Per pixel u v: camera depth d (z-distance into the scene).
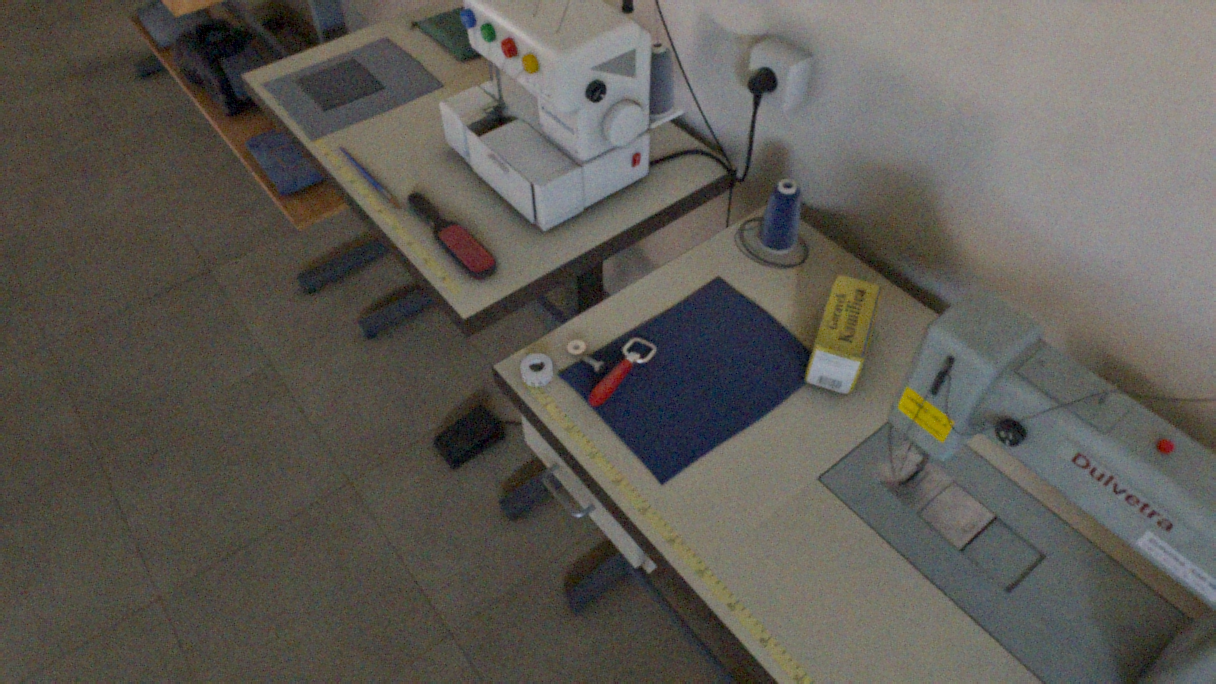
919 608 0.885
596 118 1.197
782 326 1.148
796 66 1.174
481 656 1.616
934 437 0.862
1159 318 0.957
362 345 2.148
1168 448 0.694
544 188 1.219
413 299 2.189
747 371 1.099
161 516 1.837
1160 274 0.930
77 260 2.391
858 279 1.206
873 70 1.113
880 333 1.138
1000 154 1.020
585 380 1.096
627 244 1.316
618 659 1.605
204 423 2.000
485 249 1.250
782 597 0.897
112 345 2.173
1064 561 0.915
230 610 1.691
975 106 1.015
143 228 2.475
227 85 2.374
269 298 2.269
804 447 1.021
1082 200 0.962
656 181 1.365
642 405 1.067
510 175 1.263
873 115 1.151
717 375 1.095
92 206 2.549
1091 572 0.905
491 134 1.304
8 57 3.146
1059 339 1.084
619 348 1.131
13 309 2.269
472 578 1.722
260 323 2.209
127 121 2.843
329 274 2.271
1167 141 0.854
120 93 2.959
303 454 1.934
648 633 1.636
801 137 1.287
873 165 1.196
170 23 2.772
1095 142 0.916
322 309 2.236
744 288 1.200
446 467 1.900
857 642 0.863
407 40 1.681
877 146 1.172
